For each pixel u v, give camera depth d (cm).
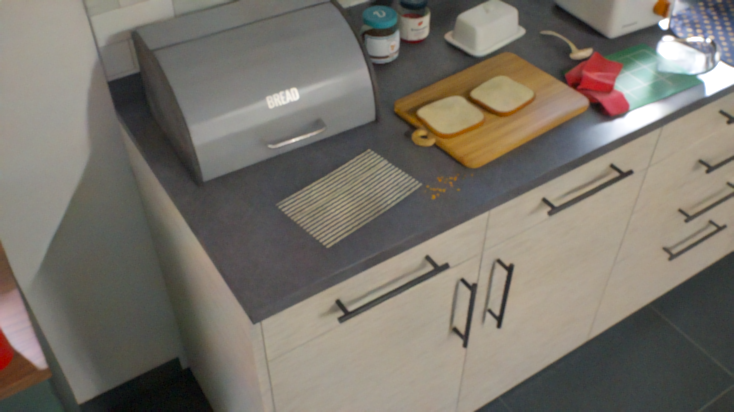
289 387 130.9
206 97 124.7
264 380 125.0
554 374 207.6
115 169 155.3
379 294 129.2
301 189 127.8
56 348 176.5
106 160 152.7
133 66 142.8
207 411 198.7
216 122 125.3
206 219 122.3
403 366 150.8
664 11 161.5
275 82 129.4
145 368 199.2
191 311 162.1
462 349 161.8
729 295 228.8
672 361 210.8
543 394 202.8
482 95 144.1
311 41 133.5
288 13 146.8
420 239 121.4
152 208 153.4
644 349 213.9
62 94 138.6
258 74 128.6
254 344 117.2
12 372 114.4
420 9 157.0
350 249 117.4
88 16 131.8
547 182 133.6
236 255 116.4
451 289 142.7
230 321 125.4
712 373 207.9
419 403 166.1
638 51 160.8
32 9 126.2
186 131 122.8
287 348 123.1
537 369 195.3
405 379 154.9
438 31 167.3
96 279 170.6
